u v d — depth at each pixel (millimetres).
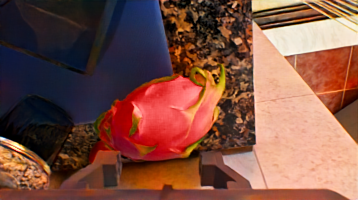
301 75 1314
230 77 279
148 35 250
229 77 279
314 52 1251
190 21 247
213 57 267
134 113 215
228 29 252
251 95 292
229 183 152
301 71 1302
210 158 176
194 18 246
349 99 1395
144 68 268
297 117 383
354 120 1319
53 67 267
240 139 325
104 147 305
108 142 248
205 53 264
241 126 314
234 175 159
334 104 1410
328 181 288
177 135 217
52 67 267
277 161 322
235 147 332
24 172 212
